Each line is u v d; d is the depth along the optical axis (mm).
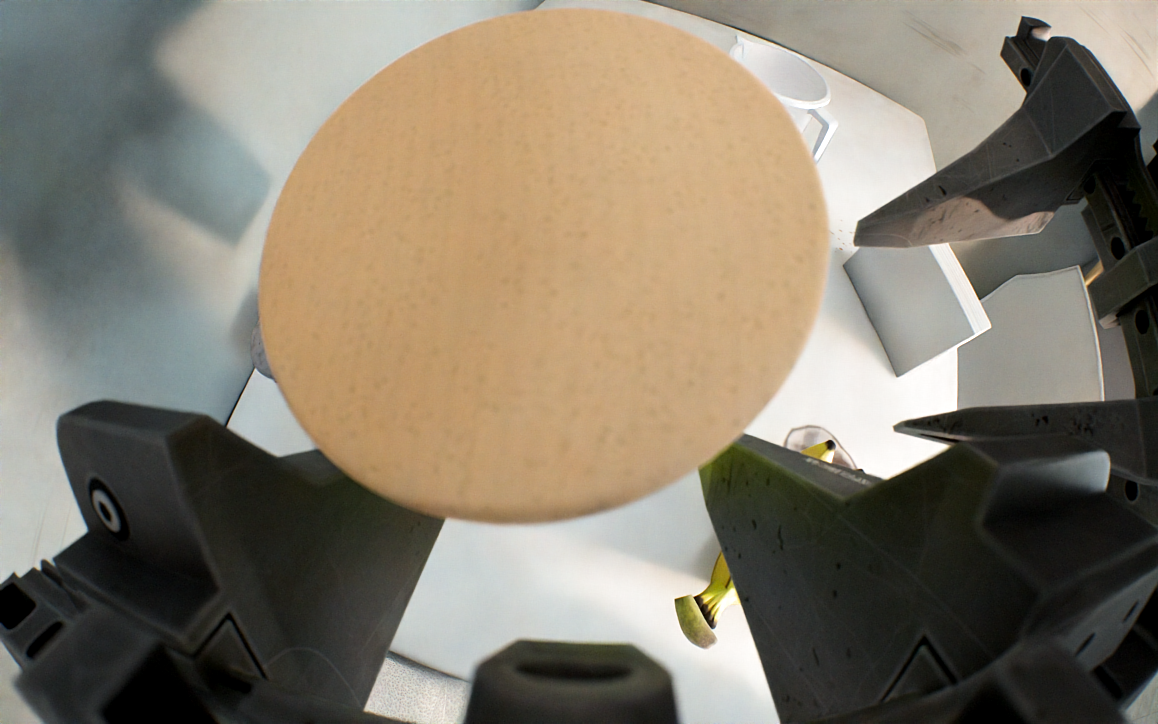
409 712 277
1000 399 611
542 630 330
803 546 60
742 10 664
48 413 163
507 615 332
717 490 92
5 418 126
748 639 333
